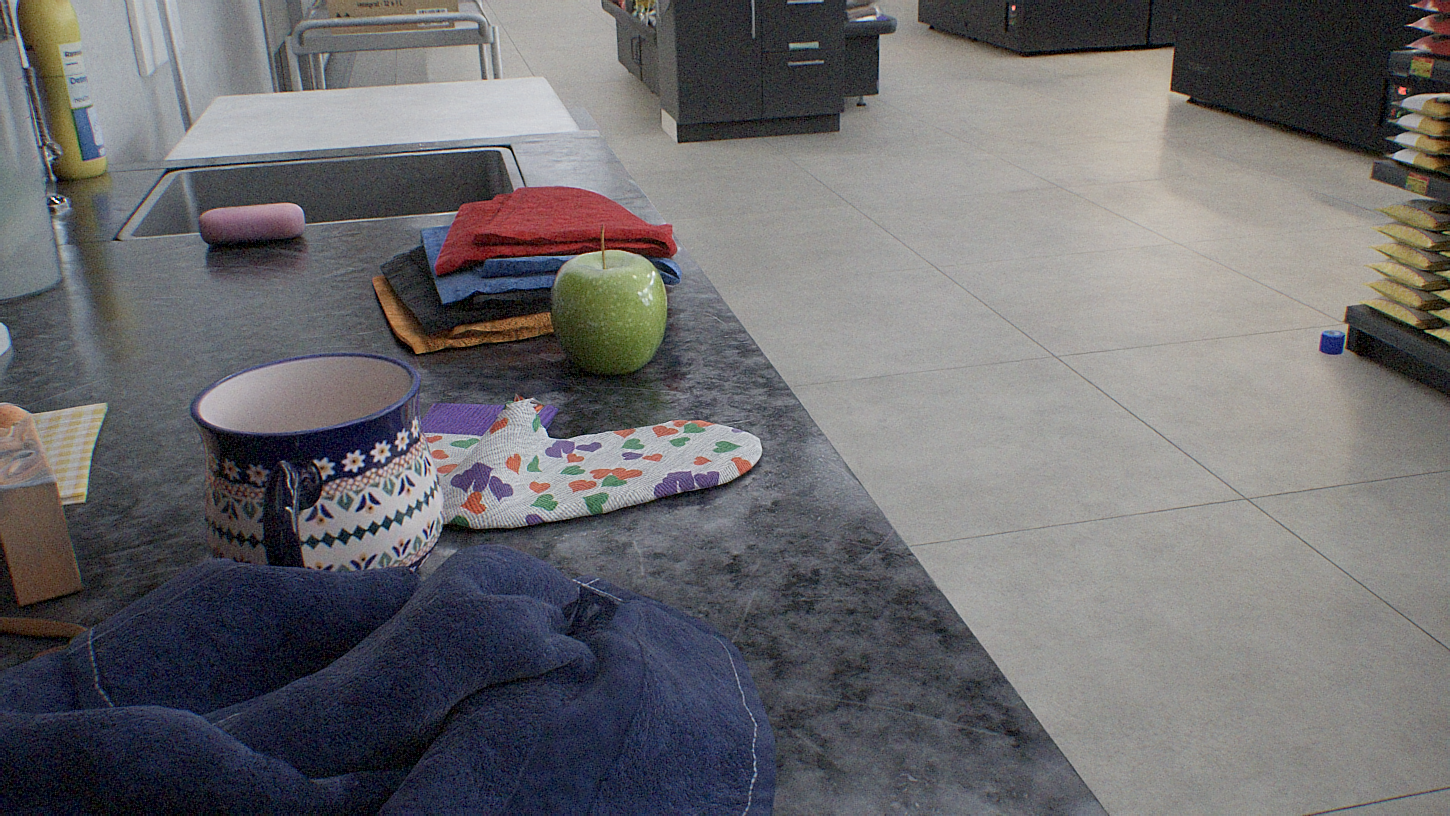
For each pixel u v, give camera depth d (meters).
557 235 0.901
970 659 0.524
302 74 5.563
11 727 0.413
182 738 0.409
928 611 0.558
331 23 3.135
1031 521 2.580
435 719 0.428
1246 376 3.254
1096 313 3.729
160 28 2.449
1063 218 4.707
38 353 0.896
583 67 8.598
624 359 0.809
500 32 10.580
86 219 1.249
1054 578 2.375
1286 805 1.796
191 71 2.805
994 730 0.481
